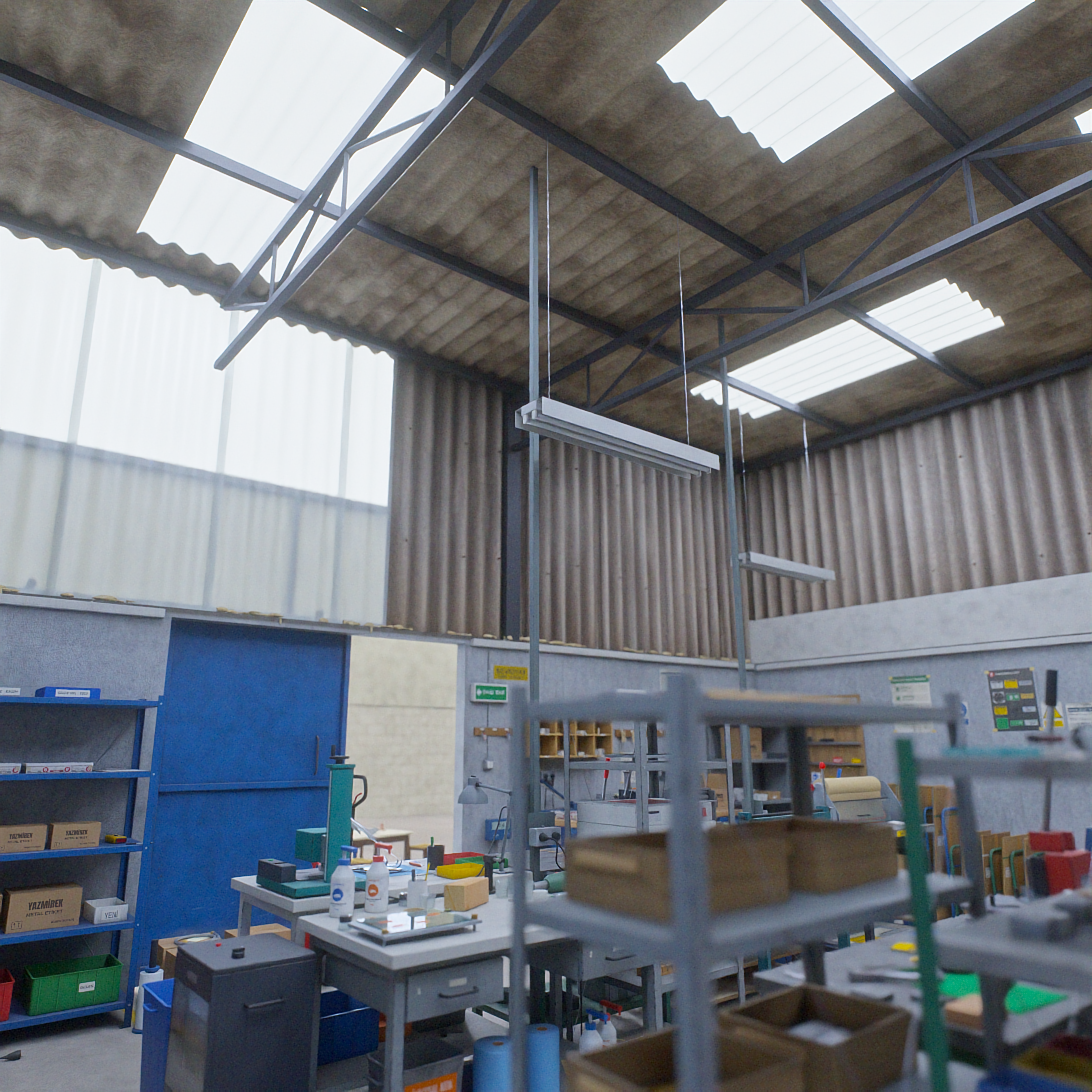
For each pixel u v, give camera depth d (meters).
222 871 5.111
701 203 4.778
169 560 5.157
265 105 4.047
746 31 3.648
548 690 6.783
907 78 3.814
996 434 7.025
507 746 6.417
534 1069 2.821
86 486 4.929
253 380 5.697
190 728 5.150
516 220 4.959
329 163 4.235
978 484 7.117
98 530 4.884
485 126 4.148
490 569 6.727
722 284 5.355
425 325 6.178
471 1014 3.670
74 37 3.621
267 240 4.922
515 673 6.599
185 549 5.187
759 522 8.910
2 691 4.068
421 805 16.534
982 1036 1.562
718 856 1.281
